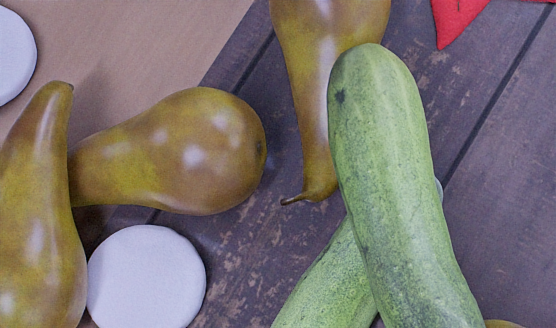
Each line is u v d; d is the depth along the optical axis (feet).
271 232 1.908
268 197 1.925
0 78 1.949
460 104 1.964
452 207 1.914
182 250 1.857
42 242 1.726
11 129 1.787
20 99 1.986
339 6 1.811
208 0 2.031
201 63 1.998
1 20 1.977
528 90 1.969
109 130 1.840
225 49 2.002
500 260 1.887
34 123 1.777
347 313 1.737
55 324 1.732
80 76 1.996
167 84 1.988
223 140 1.749
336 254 1.773
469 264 1.886
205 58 2.000
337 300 1.736
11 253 1.704
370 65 1.711
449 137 1.948
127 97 1.983
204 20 2.020
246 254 1.899
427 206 1.651
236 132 1.762
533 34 1.997
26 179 1.746
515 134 1.947
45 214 1.745
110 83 1.991
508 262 1.886
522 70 1.979
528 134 1.947
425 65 1.985
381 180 1.647
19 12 2.032
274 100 1.973
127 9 2.029
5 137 1.967
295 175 1.935
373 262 1.631
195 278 1.844
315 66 1.848
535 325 1.856
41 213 1.742
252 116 1.808
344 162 1.684
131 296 1.836
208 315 1.872
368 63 1.713
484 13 2.010
